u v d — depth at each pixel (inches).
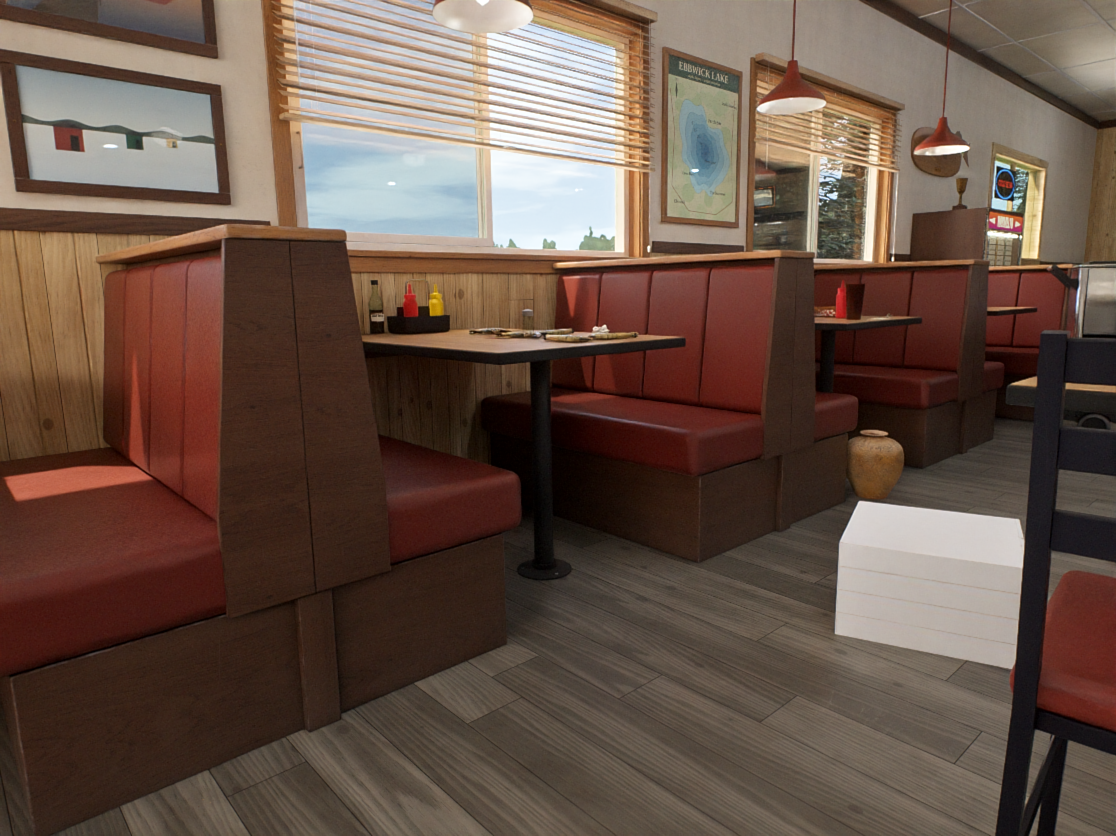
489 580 70.83
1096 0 203.87
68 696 47.81
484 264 120.64
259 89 94.29
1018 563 66.44
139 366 71.66
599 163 132.66
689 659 69.81
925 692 63.45
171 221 88.71
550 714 61.09
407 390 114.12
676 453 91.52
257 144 94.91
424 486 66.05
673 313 111.03
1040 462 29.26
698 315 107.54
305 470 55.94
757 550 98.54
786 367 101.07
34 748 46.84
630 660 69.80
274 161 96.13
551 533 91.44
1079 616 36.87
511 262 124.35
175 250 62.47
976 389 152.66
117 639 48.86
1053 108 309.13
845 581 73.08
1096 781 51.71
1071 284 161.97
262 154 95.47
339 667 60.96
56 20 78.69
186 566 51.11
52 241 81.41
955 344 146.55
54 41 79.47
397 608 64.13
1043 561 30.04
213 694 54.17
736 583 87.63
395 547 62.38
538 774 53.51
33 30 78.14
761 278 99.56
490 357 71.45
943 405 144.05
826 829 47.59
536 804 50.37
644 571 91.83
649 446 94.81
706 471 92.02
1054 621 36.37
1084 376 27.67
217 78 90.81
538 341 85.35
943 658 69.18
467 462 75.13
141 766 51.34
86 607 47.24
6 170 77.98
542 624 77.65
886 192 215.47
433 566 66.21
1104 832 46.88
